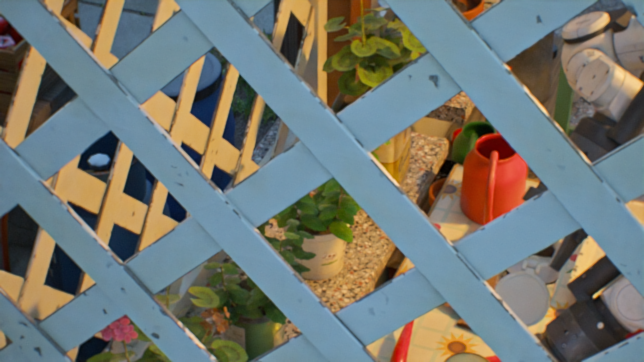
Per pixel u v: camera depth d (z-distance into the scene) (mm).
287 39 3870
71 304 1685
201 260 1577
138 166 3371
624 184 1342
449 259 1450
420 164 2985
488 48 1310
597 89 2147
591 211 1362
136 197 3401
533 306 2152
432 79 1355
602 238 1373
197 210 1531
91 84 1491
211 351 2156
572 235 2141
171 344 1651
